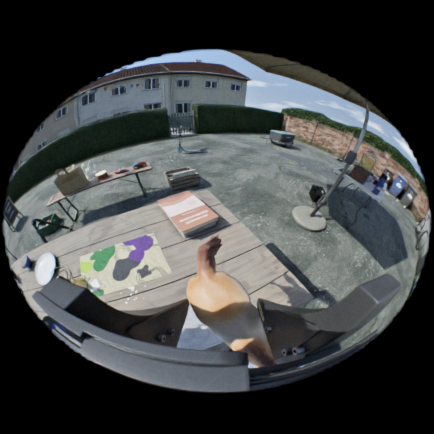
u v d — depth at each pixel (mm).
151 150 3405
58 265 381
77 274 376
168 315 72
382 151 2818
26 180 2184
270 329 73
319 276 1099
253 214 1659
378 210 1964
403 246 1266
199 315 95
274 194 1982
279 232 1476
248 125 5606
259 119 5464
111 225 560
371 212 1880
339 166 3568
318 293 977
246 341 83
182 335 287
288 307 69
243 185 2109
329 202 1952
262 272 444
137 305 341
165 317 67
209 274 115
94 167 2778
